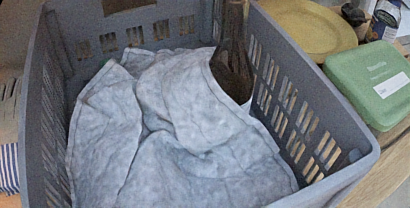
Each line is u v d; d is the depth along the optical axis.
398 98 0.385
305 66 0.292
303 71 0.298
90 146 0.355
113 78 0.414
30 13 0.458
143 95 0.365
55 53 0.430
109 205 0.272
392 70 0.429
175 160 0.374
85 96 0.417
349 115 0.244
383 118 0.354
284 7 0.663
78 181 0.333
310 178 0.388
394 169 0.391
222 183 0.359
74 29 0.436
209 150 0.361
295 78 0.316
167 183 0.319
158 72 0.386
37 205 0.194
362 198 0.363
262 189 0.349
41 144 0.259
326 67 0.421
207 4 0.486
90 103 0.390
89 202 0.295
